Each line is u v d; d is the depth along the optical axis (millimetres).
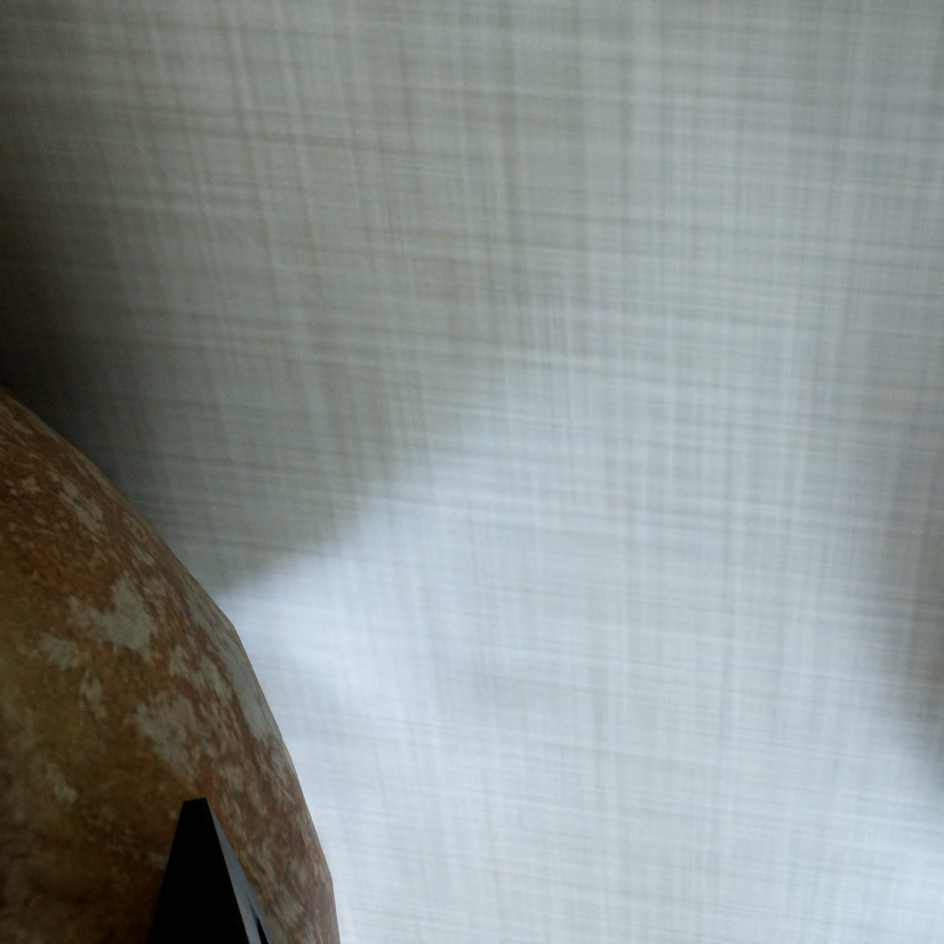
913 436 146
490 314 146
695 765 185
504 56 128
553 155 133
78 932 121
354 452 161
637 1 123
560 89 129
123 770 128
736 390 147
